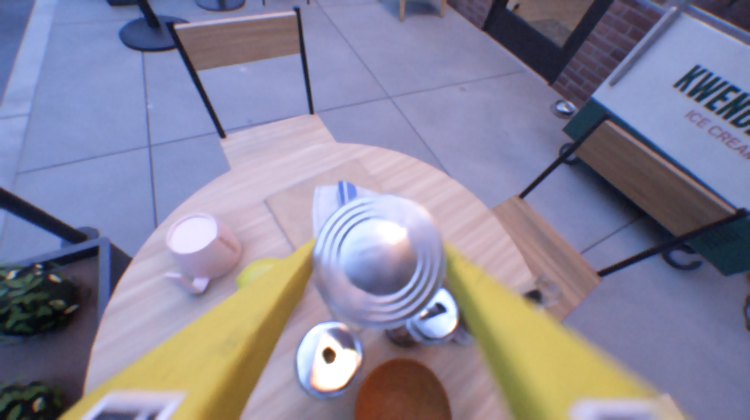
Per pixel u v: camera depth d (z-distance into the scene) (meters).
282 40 0.824
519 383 0.070
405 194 0.558
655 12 1.636
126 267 0.786
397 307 0.143
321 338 0.278
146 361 0.070
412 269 0.148
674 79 1.171
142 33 1.893
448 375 0.387
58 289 0.611
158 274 0.411
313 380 0.257
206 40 0.720
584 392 0.063
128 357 0.350
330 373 0.262
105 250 0.721
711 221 0.591
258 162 0.554
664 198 0.646
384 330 0.410
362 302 0.144
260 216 0.487
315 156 0.583
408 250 0.151
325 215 0.498
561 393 0.062
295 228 0.478
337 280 0.148
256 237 0.464
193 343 0.076
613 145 0.692
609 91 1.397
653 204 0.669
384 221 0.156
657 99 1.241
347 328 0.287
